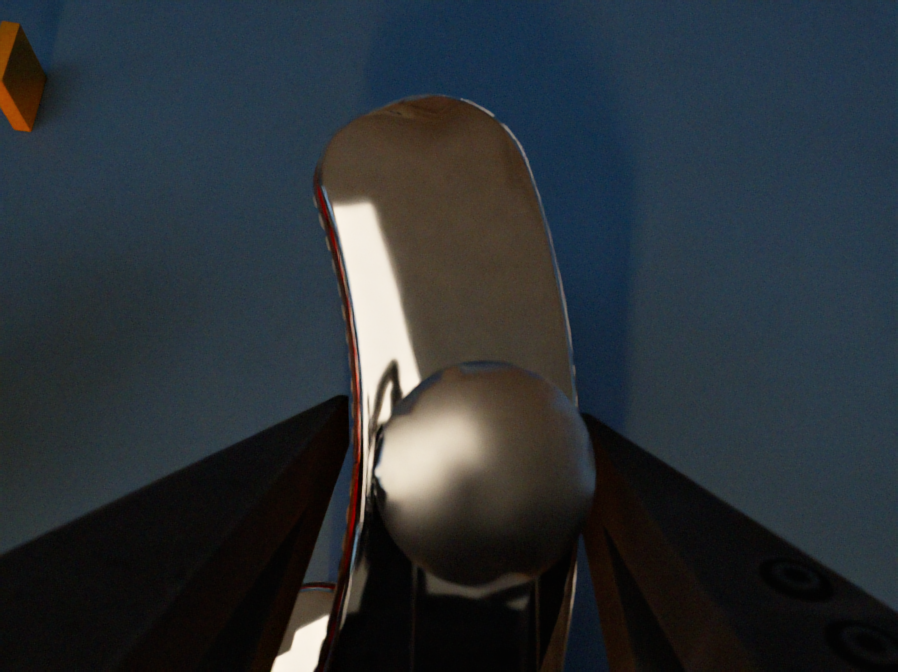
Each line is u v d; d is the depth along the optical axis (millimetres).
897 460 232
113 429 239
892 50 307
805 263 263
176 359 250
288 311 257
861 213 272
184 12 321
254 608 75
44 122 295
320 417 88
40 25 319
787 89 299
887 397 241
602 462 85
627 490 76
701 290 259
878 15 316
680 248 267
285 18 319
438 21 318
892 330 251
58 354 251
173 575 53
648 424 238
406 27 316
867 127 290
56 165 286
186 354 250
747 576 59
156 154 288
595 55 308
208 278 263
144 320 256
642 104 296
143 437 238
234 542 61
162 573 53
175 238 271
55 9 323
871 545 221
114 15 321
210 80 304
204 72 306
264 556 70
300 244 269
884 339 250
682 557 61
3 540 224
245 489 67
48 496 230
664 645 75
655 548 67
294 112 296
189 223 274
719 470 231
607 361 248
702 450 234
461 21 317
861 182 278
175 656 52
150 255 268
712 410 240
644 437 236
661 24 315
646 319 254
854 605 55
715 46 309
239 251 268
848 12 317
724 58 306
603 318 255
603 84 301
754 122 292
